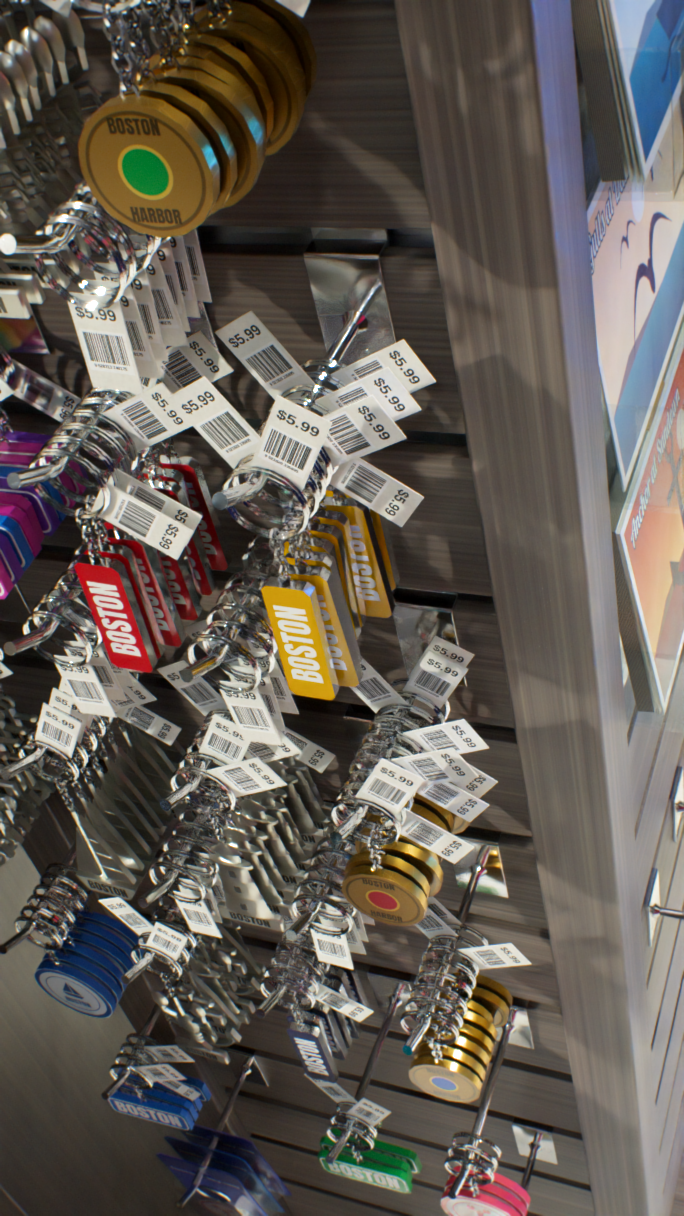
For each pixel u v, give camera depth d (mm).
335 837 470
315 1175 1047
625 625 545
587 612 479
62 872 687
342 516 433
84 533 426
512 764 579
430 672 508
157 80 310
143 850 604
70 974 696
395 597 529
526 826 609
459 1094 637
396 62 368
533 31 337
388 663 558
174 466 469
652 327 520
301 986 617
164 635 474
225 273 440
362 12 361
